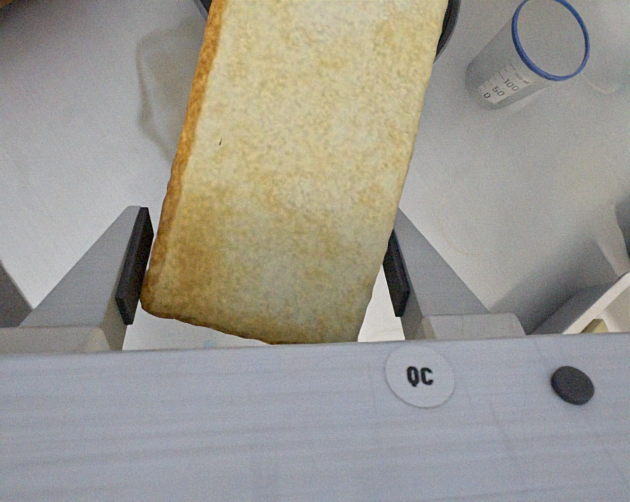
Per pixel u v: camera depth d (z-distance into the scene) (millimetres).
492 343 78
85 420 64
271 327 119
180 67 312
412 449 65
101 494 58
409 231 128
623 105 418
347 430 66
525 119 386
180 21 316
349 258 119
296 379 71
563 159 391
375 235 120
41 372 68
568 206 386
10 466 59
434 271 116
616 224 398
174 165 117
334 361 74
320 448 64
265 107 112
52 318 97
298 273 118
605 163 403
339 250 118
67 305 100
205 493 58
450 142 363
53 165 283
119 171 293
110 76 299
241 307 118
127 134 297
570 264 379
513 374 74
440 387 71
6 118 279
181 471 60
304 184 115
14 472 59
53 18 294
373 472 62
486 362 76
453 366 75
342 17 114
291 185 114
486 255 358
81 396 66
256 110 112
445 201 354
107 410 65
